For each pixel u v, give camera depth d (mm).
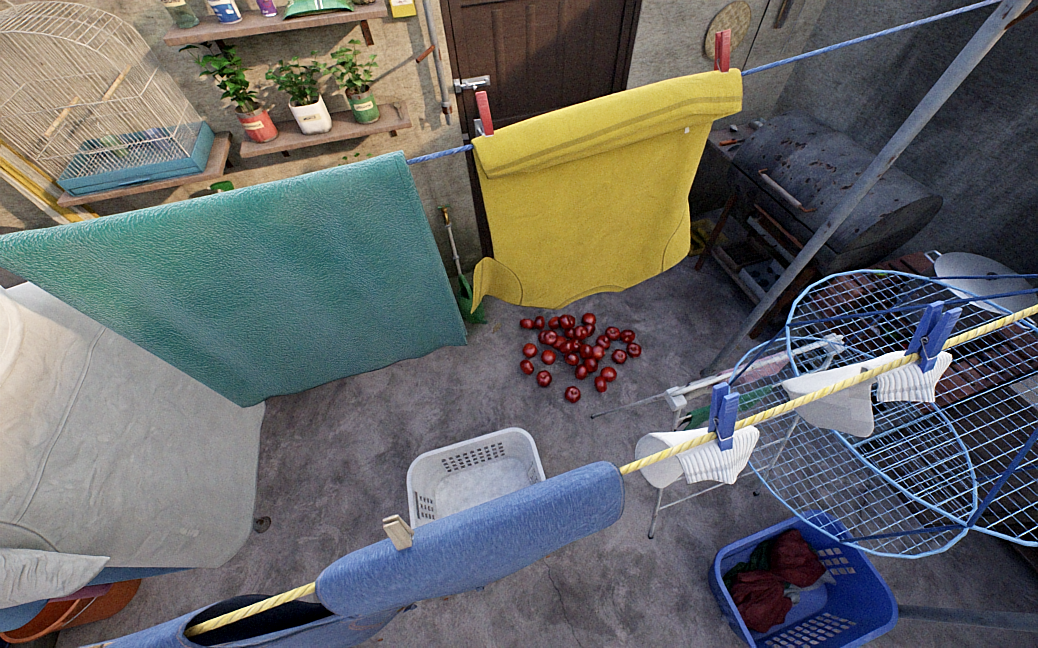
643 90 479
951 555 1623
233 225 435
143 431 680
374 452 1942
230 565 1668
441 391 2133
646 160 576
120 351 676
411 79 1614
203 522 743
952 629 1482
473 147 466
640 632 1500
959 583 1566
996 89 1463
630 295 2505
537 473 1646
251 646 278
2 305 522
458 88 1679
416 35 1500
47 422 536
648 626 1510
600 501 290
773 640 1435
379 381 2180
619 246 734
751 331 2316
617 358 2163
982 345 1596
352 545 1701
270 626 415
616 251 743
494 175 485
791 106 2255
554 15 1614
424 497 1811
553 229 629
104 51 1264
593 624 1518
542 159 483
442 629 1521
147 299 479
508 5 1534
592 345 2286
